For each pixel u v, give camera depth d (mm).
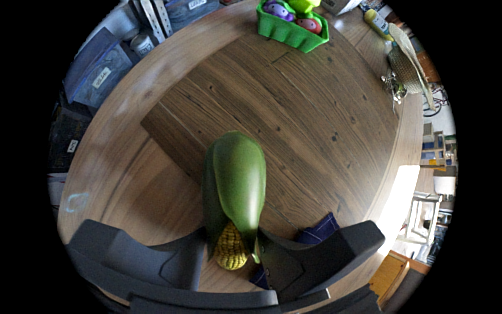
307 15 123
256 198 110
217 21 158
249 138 120
